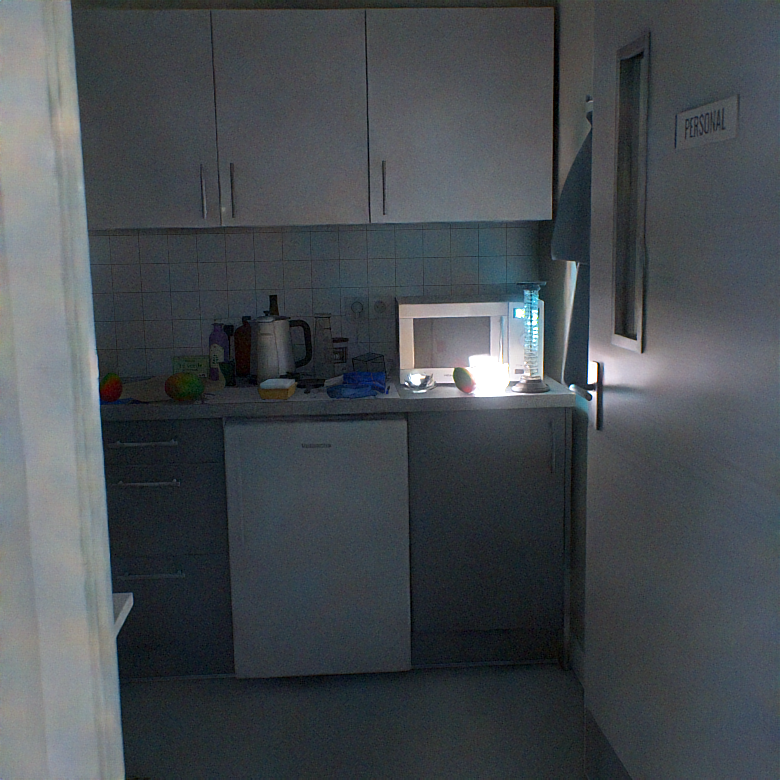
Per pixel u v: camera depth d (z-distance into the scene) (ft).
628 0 6.336
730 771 5.205
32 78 3.480
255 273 10.916
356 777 8.036
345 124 9.749
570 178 7.979
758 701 4.849
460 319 9.741
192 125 9.663
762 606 4.766
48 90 3.498
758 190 4.657
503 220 10.062
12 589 3.821
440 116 9.792
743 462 4.912
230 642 9.846
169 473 9.312
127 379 10.785
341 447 9.237
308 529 9.347
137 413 9.069
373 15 9.598
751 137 4.711
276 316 10.268
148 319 10.928
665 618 6.055
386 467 9.295
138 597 9.492
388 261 10.983
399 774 8.066
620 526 6.848
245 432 9.158
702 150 5.273
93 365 3.768
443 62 9.709
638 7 6.161
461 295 10.745
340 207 9.878
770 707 4.726
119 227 9.780
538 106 9.834
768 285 4.590
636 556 6.541
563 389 9.539
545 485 9.555
